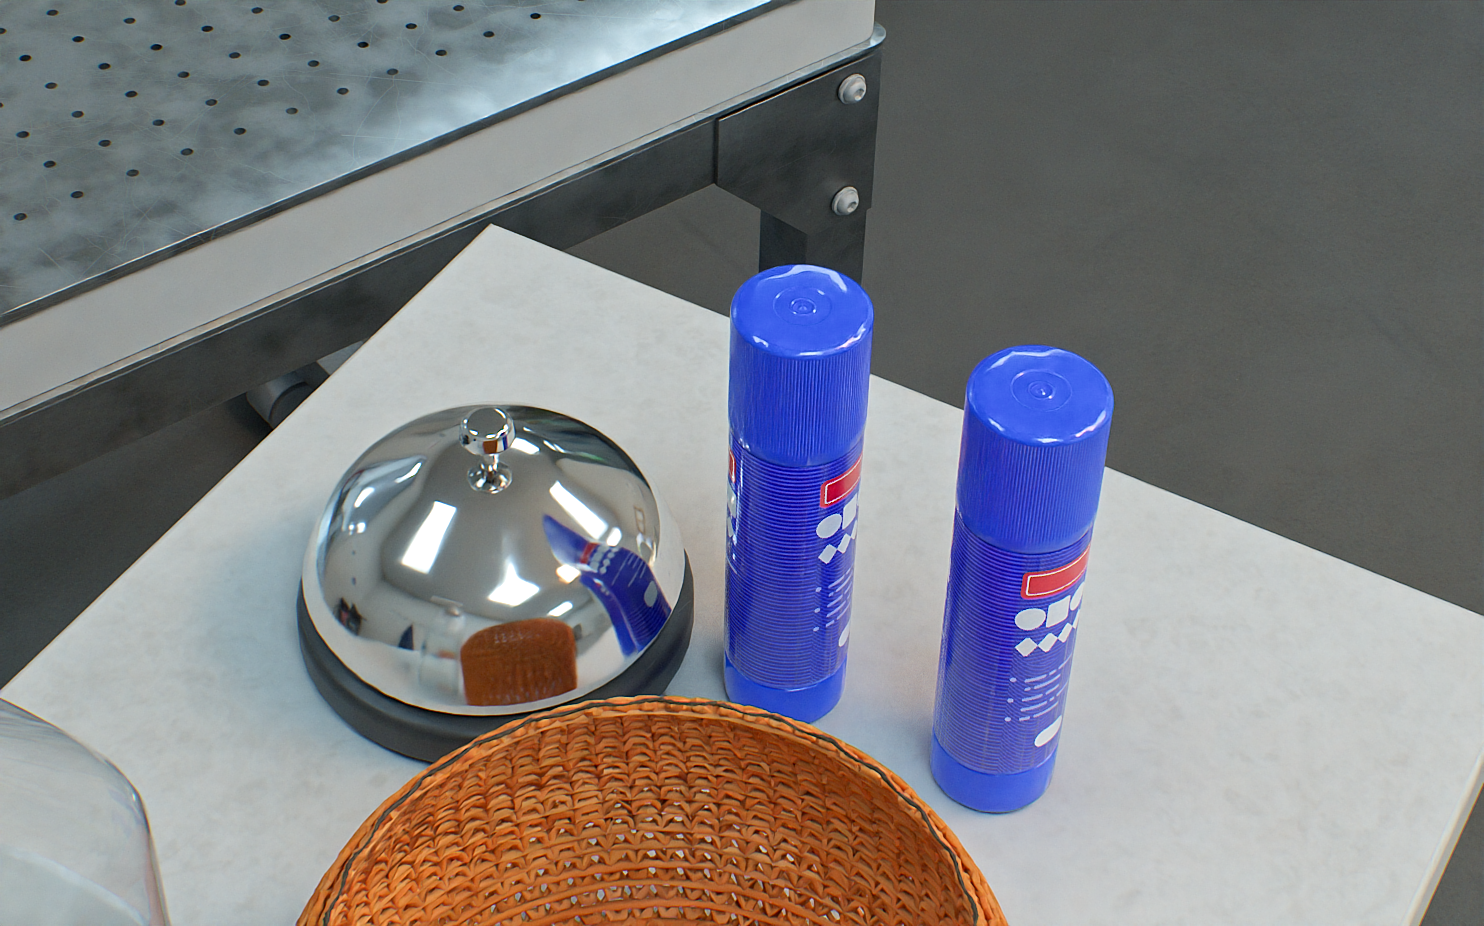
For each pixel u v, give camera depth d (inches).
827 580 20.69
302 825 20.84
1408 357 88.12
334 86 45.13
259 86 45.03
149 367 43.26
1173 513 23.92
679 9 47.34
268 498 23.54
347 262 44.76
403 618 20.71
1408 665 22.65
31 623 76.51
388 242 45.12
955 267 90.59
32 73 45.02
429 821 18.65
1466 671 22.63
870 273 90.14
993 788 20.97
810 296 19.46
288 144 43.86
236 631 22.34
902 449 24.39
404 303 46.30
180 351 43.51
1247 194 94.42
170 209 42.44
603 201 48.18
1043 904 20.59
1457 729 22.14
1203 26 102.30
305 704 21.77
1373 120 98.15
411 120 44.50
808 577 20.56
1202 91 99.05
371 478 21.45
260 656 22.14
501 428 20.87
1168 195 94.17
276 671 22.03
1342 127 97.73
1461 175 95.84
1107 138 96.56
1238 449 84.37
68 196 42.57
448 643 20.65
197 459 81.89
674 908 20.13
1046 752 20.90
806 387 19.19
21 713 21.56
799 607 20.77
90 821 20.78
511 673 20.75
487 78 45.50
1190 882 20.82
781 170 50.82
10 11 46.36
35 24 46.10
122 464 81.57
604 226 48.58
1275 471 83.68
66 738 21.39
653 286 89.11
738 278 89.63
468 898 19.50
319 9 46.83
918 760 21.62
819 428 19.49
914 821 18.08
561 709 18.31
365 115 44.55
